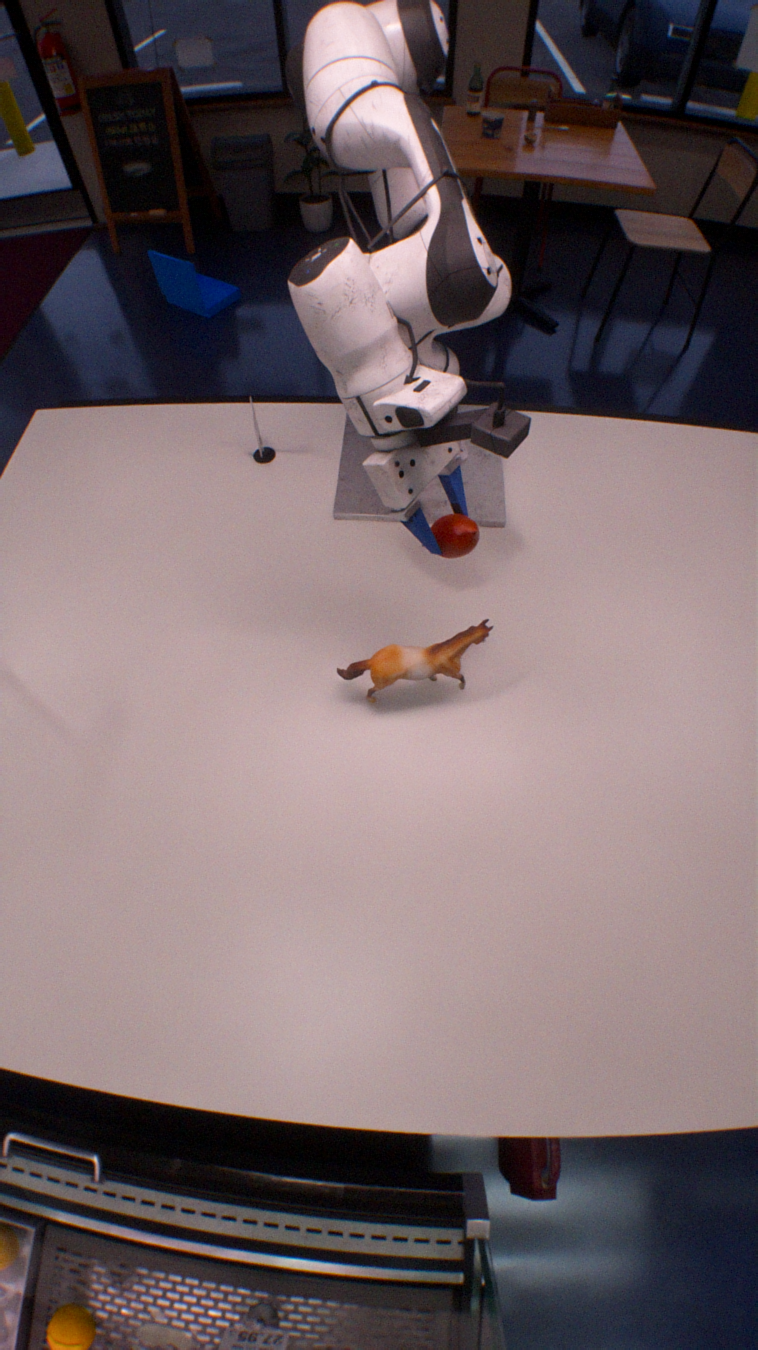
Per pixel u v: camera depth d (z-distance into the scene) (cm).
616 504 104.3
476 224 50.0
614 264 271.8
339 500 103.8
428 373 53.6
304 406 118.5
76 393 233.1
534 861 76.5
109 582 99.4
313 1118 63.0
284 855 77.8
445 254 47.3
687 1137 111.8
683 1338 90.6
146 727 86.9
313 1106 63.6
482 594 96.0
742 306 255.9
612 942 71.2
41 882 76.4
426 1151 114.1
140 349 245.4
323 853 77.9
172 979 70.7
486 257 48.7
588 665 89.5
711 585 95.8
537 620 93.4
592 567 98.0
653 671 88.7
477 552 99.9
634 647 90.7
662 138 247.7
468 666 90.0
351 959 71.6
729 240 290.0
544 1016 67.5
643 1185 107.8
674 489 105.9
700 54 207.3
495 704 87.0
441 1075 64.9
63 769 84.0
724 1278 96.1
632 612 93.7
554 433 113.2
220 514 105.5
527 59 223.8
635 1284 97.7
